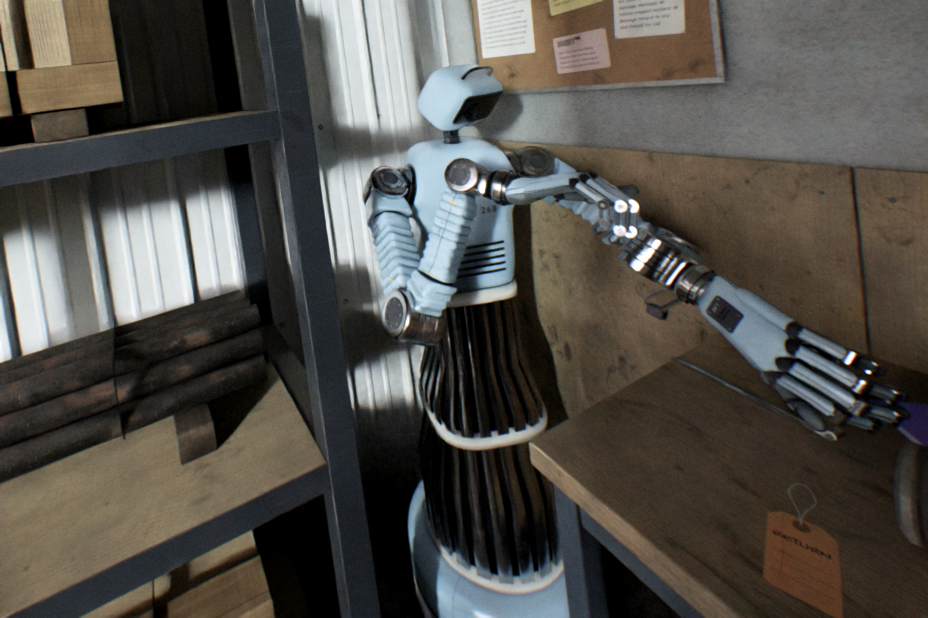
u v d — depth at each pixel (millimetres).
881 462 578
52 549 698
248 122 745
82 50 725
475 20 1503
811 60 787
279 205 1413
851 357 526
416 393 1597
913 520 458
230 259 1356
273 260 1407
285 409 936
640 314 1126
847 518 519
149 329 959
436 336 812
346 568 797
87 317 1209
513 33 1363
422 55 1608
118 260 1240
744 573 480
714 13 892
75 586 639
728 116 909
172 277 1293
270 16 762
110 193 1236
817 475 573
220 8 1269
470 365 1099
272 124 761
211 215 1337
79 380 845
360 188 1522
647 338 1118
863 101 738
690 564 495
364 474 1498
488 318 1098
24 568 674
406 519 1471
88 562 669
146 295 1266
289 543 1291
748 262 904
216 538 714
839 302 791
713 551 504
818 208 798
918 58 680
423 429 1218
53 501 786
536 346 1462
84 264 1209
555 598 1007
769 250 871
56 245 1181
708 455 620
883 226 730
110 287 1231
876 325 753
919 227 696
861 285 764
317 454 810
